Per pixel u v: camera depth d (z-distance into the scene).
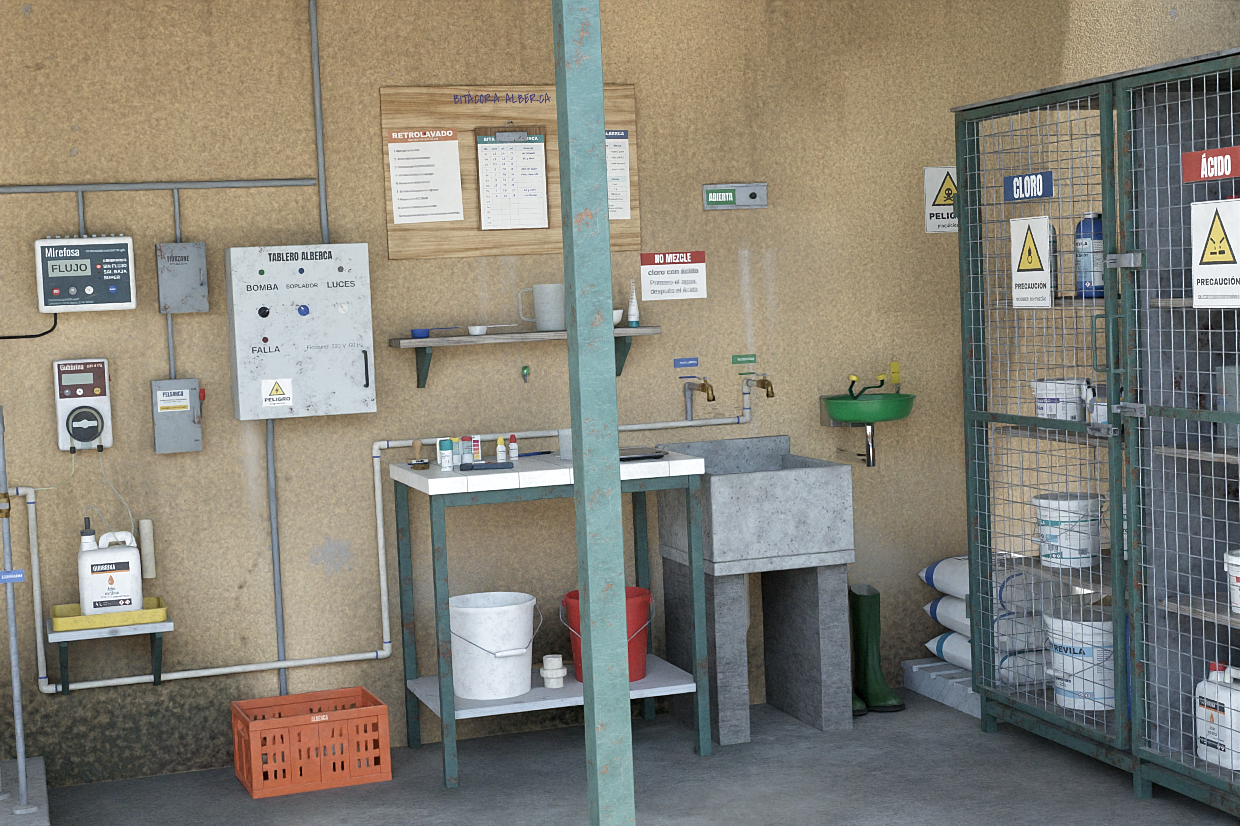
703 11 5.948
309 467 5.635
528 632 5.445
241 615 5.596
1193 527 4.874
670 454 5.592
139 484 5.483
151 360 5.474
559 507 5.887
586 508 3.355
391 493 5.717
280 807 5.139
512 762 5.516
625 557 5.964
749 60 6.005
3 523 4.789
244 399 5.399
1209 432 4.874
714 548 5.521
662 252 5.945
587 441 3.348
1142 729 4.804
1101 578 4.933
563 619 5.911
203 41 5.472
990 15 6.264
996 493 6.368
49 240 5.280
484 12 5.727
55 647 5.433
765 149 6.038
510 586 5.851
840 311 6.151
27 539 5.393
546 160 5.779
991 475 6.358
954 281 6.275
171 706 5.546
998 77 6.286
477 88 5.717
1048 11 6.331
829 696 5.705
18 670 4.821
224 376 5.542
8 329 5.346
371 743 5.357
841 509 5.640
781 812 4.881
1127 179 4.704
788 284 6.089
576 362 3.348
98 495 5.448
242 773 5.429
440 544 5.214
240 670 5.564
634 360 5.938
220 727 5.594
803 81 6.067
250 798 5.246
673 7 5.916
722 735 5.602
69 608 5.412
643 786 5.191
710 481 5.510
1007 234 6.328
